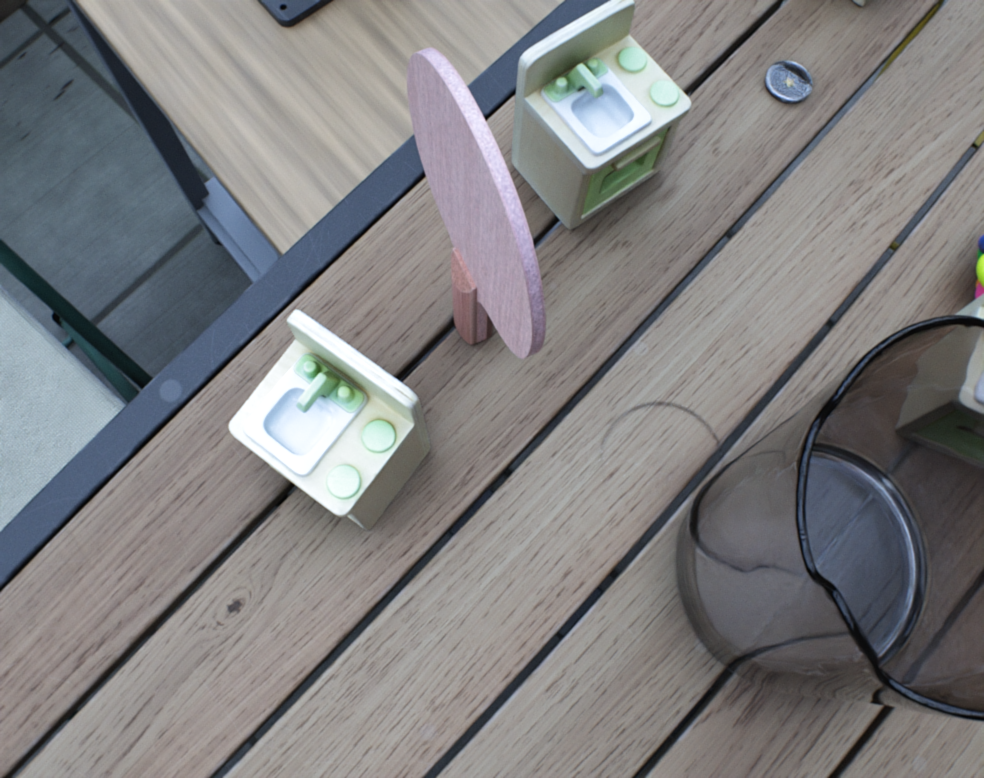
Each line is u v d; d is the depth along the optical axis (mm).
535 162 619
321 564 584
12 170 1462
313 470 504
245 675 565
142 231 1435
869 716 562
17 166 1464
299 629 573
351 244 647
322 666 1266
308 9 764
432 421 609
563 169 586
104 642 569
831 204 655
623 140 558
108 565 582
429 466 601
